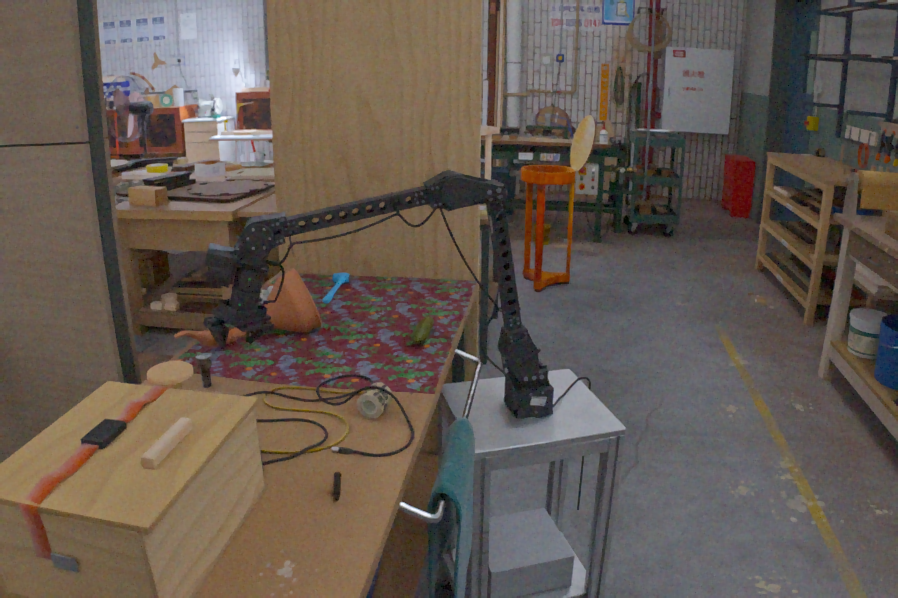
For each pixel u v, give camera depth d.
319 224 1.317
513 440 1.445
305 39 1.808
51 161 1.221
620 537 2.075
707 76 6.651
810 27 5.248
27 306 1.336
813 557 1.929
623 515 2.182
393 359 1.447
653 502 2.244
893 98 3.462
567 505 2.242
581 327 3.756
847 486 2.270
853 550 1.943
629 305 4.090
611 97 7.060
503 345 1.507
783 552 1.962
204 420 0.878
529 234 4.486
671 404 2.906
